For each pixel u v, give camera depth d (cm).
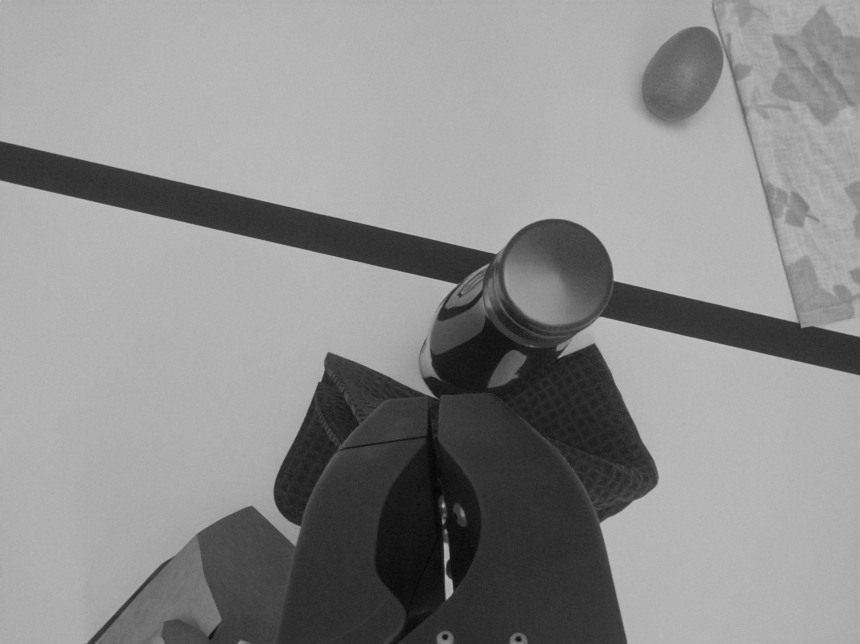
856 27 44.3
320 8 43.1
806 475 40.3
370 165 41.7
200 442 38.9
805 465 40.4
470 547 17.7
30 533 37.7
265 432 39.1
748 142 43.2
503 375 27.7
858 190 42.7
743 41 43.0
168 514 38.2
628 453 39.1
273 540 36.0
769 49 43.5
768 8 43.9
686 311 41.4
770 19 43.9
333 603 13.4
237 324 39.9
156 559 37.8
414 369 40.1
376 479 16.3
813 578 39.5
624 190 42.3
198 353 39.6
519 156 42.3
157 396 39.1
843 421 40.9
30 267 39.8
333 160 41.7
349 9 43.1
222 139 41.5
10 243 39.9
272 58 42.4
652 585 39.0
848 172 42.8
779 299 41.8
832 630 39.1
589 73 43.4
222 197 41.0
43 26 42.0
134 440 38.7
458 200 41.7
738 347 41.2
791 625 39.1
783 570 39.5
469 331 26.5
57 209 40.4
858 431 40.9
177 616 23.7
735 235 42.3
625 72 43.5
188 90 41.8
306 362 39.8
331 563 14.2
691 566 39.2
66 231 40.2
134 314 39.7
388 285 40.7
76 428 38.6
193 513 38.3
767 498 40.0
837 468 40.5
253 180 41.2
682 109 40.2
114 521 38.0
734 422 40.6
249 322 40.0
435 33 43.2
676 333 41.2
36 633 37.0
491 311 23.2
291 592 13.7
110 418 38.8
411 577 18.3
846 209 42.4
